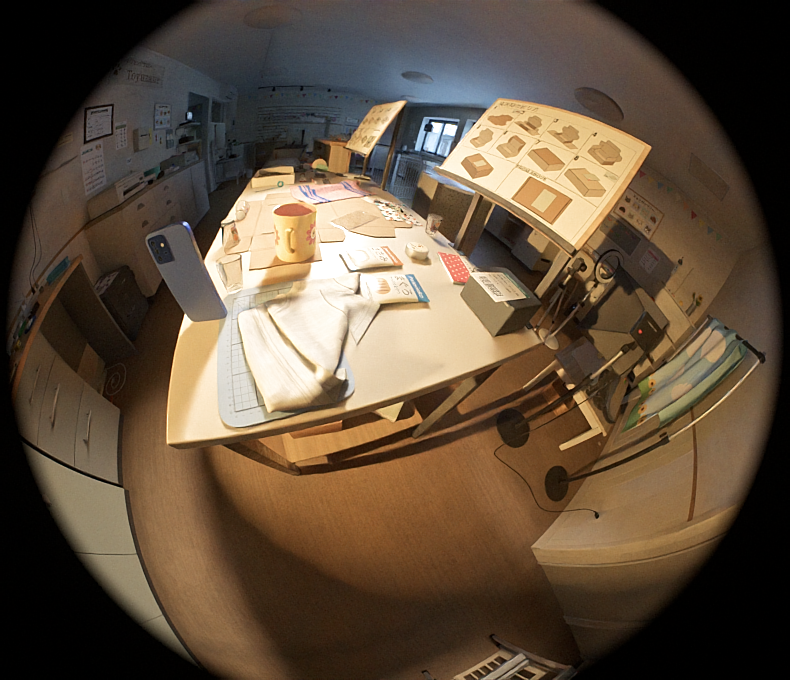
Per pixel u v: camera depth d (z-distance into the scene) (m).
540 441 1.097
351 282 0.374
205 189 1.824
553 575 0.454
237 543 0.468
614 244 1.779
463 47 0.794
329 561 0.541
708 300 0.643
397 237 0.567
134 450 0.477
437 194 1.271
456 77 1.613
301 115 3.745
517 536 0.694
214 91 1.324
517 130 0.270
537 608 0.338
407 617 0.384
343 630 0.294
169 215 1.107
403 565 0.581
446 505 0.799
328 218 0.565
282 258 0.382
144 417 0.613
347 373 0.271
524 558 0.599
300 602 0.362
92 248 0.411
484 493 0.856
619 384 1.075
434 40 0.779
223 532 0.475
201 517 0.473
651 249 1.300
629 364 0.569
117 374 0.638
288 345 0.270
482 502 0.823
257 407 0.212
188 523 0.420
